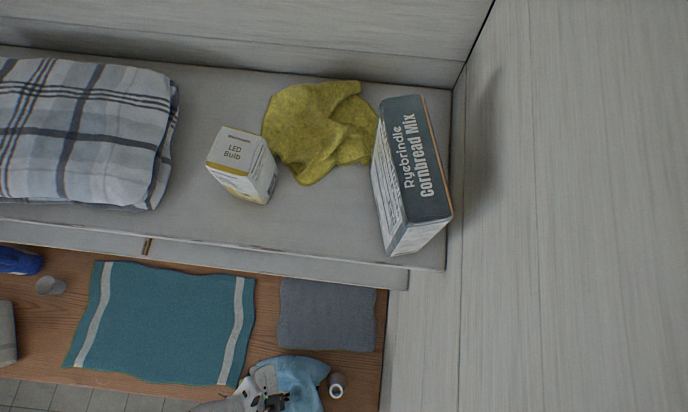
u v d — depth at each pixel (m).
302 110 0.612
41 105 0.532
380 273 0.894
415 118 0.389
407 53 0.564
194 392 1.232
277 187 0.579
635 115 0.193
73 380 1.246
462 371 0.425
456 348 0.452
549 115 0.284
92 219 0.566
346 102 0.618
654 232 0.173
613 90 0.213
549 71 0.292
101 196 0.509
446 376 0.481
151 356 1.262
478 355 0.380
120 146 0.514
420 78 0.617
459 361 0.442
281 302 1.275
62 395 2.051
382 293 1.323
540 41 0.315
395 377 0.935
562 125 0.264
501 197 0.366
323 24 0.528
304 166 0.553
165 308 1.308
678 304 0.157
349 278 0.891
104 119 0.526
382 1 0.478
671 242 0.163
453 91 0.628
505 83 0.389
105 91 0.540
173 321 1.295
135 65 0.649
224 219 0.564
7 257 1.229
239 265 0.903
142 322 1.295
